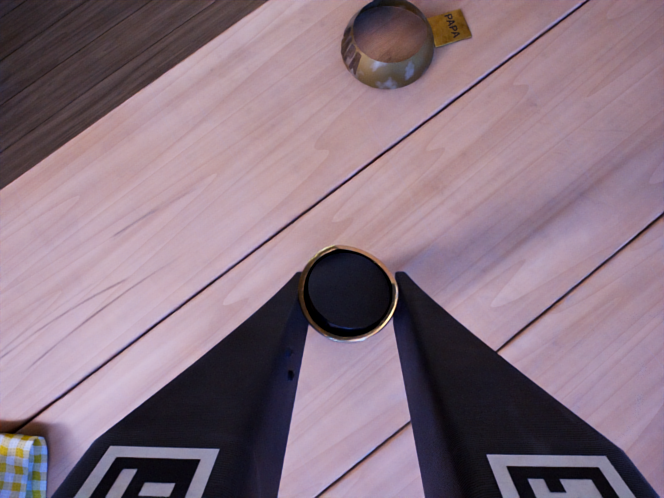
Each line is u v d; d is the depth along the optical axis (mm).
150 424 67
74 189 266
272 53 276
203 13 1301
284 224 258
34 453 240
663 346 237
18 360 250
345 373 242
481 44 271
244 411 70
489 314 244
